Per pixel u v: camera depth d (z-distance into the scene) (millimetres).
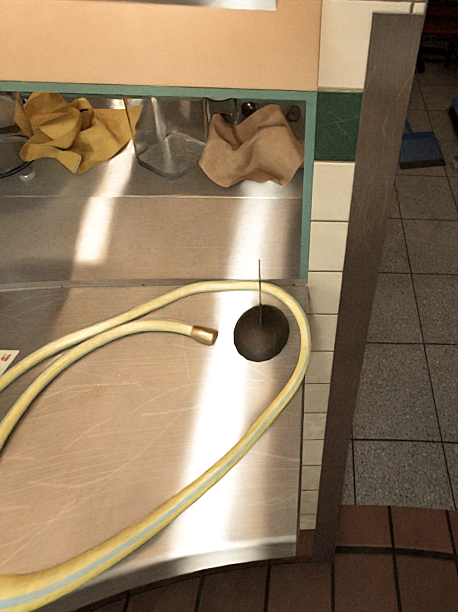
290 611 1276
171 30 477
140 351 634
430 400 1579
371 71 505
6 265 713
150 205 807
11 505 540
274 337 639
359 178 595
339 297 741
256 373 618
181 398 594
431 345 1716
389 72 506
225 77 510
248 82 514
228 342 646
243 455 548
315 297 739
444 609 1300
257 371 620
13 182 835
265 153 862
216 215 797
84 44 484
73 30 475
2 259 720
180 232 767
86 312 672
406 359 1672
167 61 497
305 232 654
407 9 467
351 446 1472
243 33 480
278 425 576
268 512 525
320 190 609
